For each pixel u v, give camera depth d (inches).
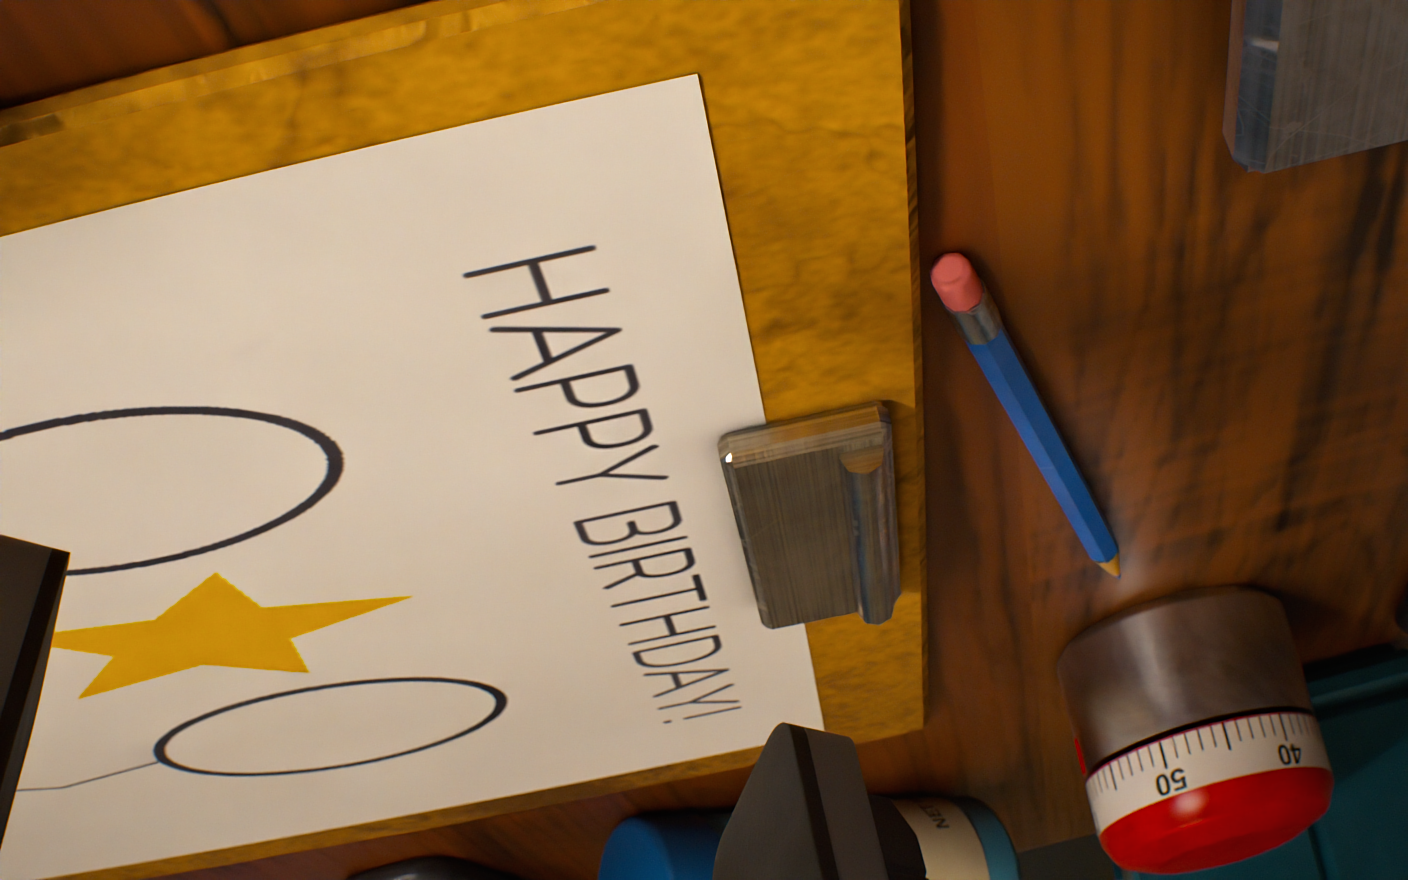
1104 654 19.47
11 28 8.99
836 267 11.94
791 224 11.41
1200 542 18.18
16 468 12.37
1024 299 13.24
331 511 13.75
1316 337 14.58
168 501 13.17
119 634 15.08
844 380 13.33
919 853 7.39
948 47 10.49
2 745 5.97
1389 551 19.53
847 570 15.73
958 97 10.94
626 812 23.02
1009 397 13.99
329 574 14.72
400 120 9.85
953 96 10.92
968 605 18.56
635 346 12.37
